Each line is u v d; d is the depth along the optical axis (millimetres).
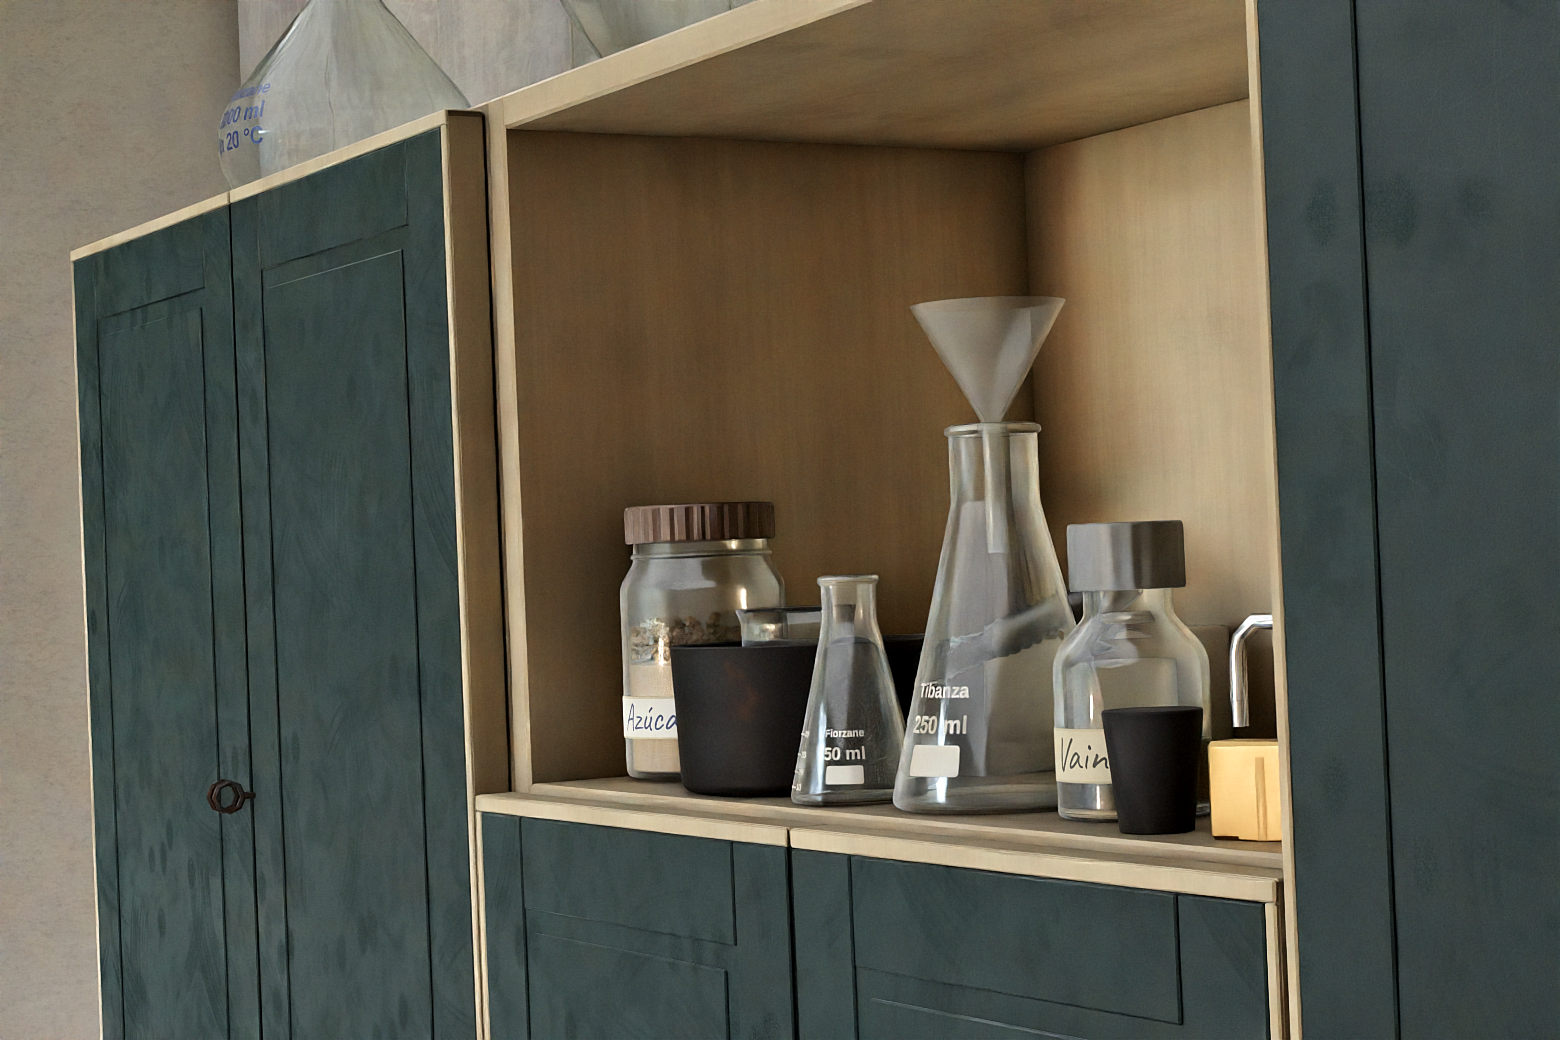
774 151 1430
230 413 1615
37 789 2422
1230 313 1367
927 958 1031
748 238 1421
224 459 1625
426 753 1403
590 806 1257
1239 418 1364
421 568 1402
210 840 1663
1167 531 1035
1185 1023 907
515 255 1357
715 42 1184
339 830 1496
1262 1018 876
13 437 2424
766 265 1426
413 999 1421
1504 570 785
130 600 1772
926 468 1469
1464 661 798
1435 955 811
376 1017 1462
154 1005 1755
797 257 1435
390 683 1434
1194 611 1397
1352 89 830
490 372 1369
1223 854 922
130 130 2460
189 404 1672
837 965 1083
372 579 1450
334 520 1490
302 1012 1548
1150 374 1420
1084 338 1465
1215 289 1376
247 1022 1620
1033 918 975
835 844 1082
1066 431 1480
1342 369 837
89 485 1835
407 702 1417
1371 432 828
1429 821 812
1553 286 766
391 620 1431
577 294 1373
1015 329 1500
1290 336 856
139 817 1769
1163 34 1180
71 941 2428
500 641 1367
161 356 1711
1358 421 832
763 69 1224
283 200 1538
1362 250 829
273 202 1550
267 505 1571
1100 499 1458
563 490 1366
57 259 2438
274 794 1574
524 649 1354
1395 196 816
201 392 1654
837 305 1446
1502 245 782
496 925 1337
